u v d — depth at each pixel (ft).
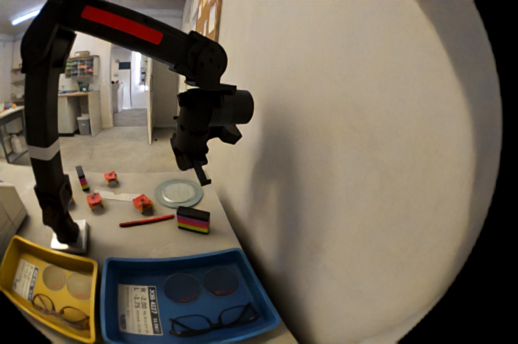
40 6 4.049
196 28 3.637
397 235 0.255
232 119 0.894
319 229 0.596
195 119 0.817
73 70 8.423
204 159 1.038
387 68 0.343
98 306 0.331
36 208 0.751
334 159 0.572
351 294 0.309
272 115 0.996
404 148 0.301
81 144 7.928
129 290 0.529
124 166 6.739
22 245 0.325
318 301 0.446
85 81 9.508
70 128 8.328
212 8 2.178
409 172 0.274
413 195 0.244
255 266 1.115
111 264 0.603
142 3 8.489
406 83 0.286
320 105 0.644
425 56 0.204
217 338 0.342
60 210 0.573
